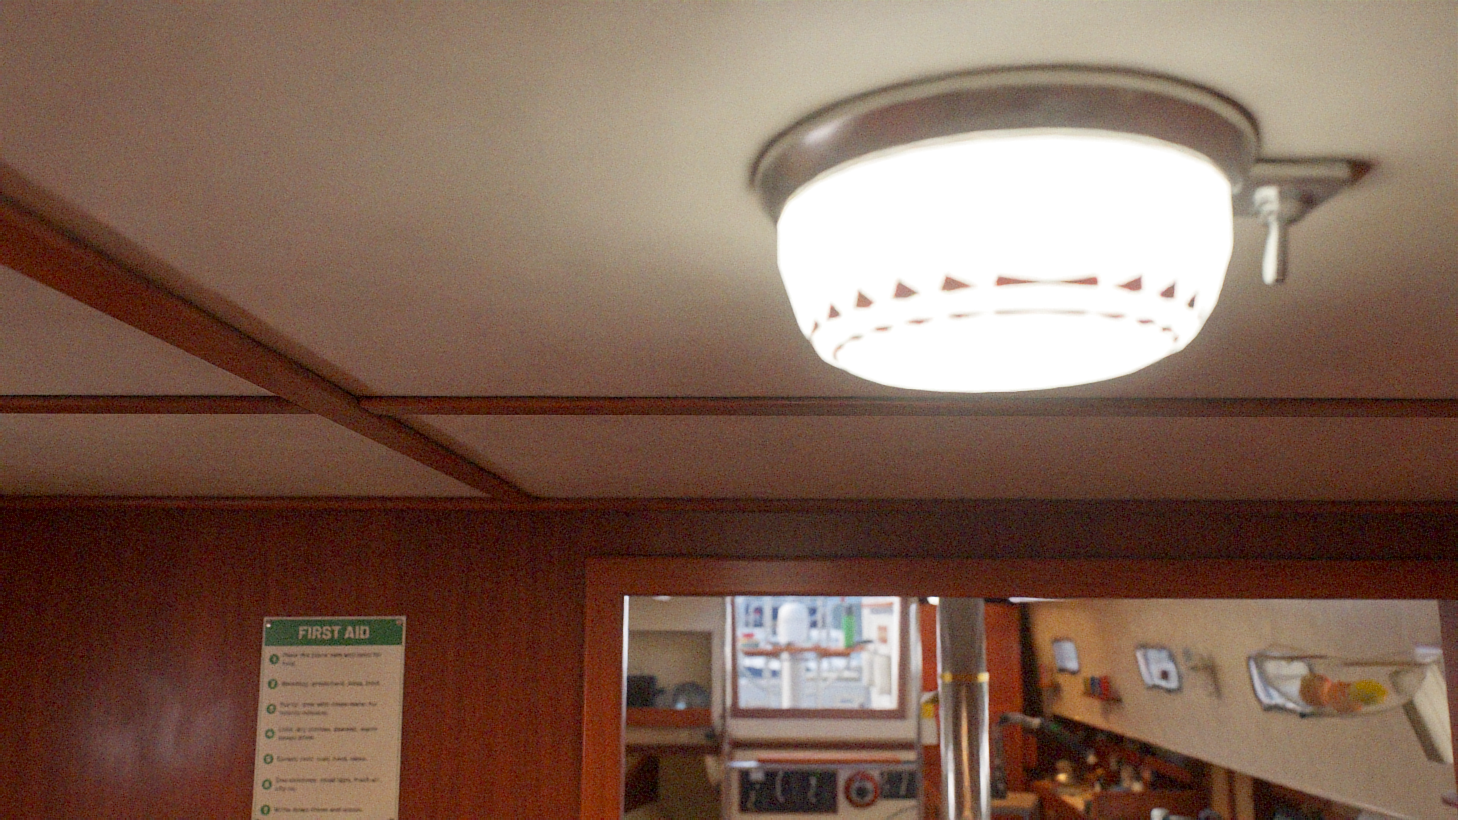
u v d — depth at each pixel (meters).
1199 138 0.272
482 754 1.199
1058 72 0.258
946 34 0.245
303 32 0.245
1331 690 2.661
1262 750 4.054
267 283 0.433
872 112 0.272
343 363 0.573
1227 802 5.123
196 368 0.586
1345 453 0.871
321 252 0.396
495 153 0.309
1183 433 0.779
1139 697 5.242
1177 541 1.227
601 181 0.329
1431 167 0.316
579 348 0.537
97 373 0.600
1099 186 0.263
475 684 1.211
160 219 0.363
